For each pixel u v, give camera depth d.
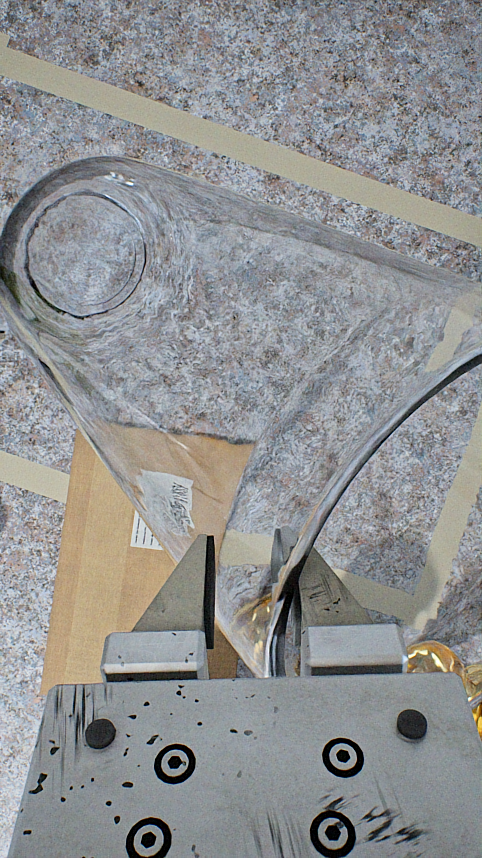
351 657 0.164
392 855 0.125
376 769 0.138
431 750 0.141
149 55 0.779
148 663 0.164
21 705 0.769
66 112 0.774
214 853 0.126
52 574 0.771
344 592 0.186
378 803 0.133
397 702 0.150
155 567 0.773
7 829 0.767
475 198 0.798
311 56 0.789
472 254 0.798
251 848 0.127
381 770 0.138
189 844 0.128
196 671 0.164
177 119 0.780
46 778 0.139
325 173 0.789
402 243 0.793
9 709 0.768
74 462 0.768
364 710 0.149
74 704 0.152
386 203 0.792
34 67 0.772
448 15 0.797
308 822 0.130
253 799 0.134
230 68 0.784
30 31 0.772
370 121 0.792
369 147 0.792
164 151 0.779
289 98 0.787
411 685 0.153
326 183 0.789
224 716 0.148
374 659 0.164
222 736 0.145
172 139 0.780
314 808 0.132
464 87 0.798
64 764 0.141
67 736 0.146
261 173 0.785
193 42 0.781
